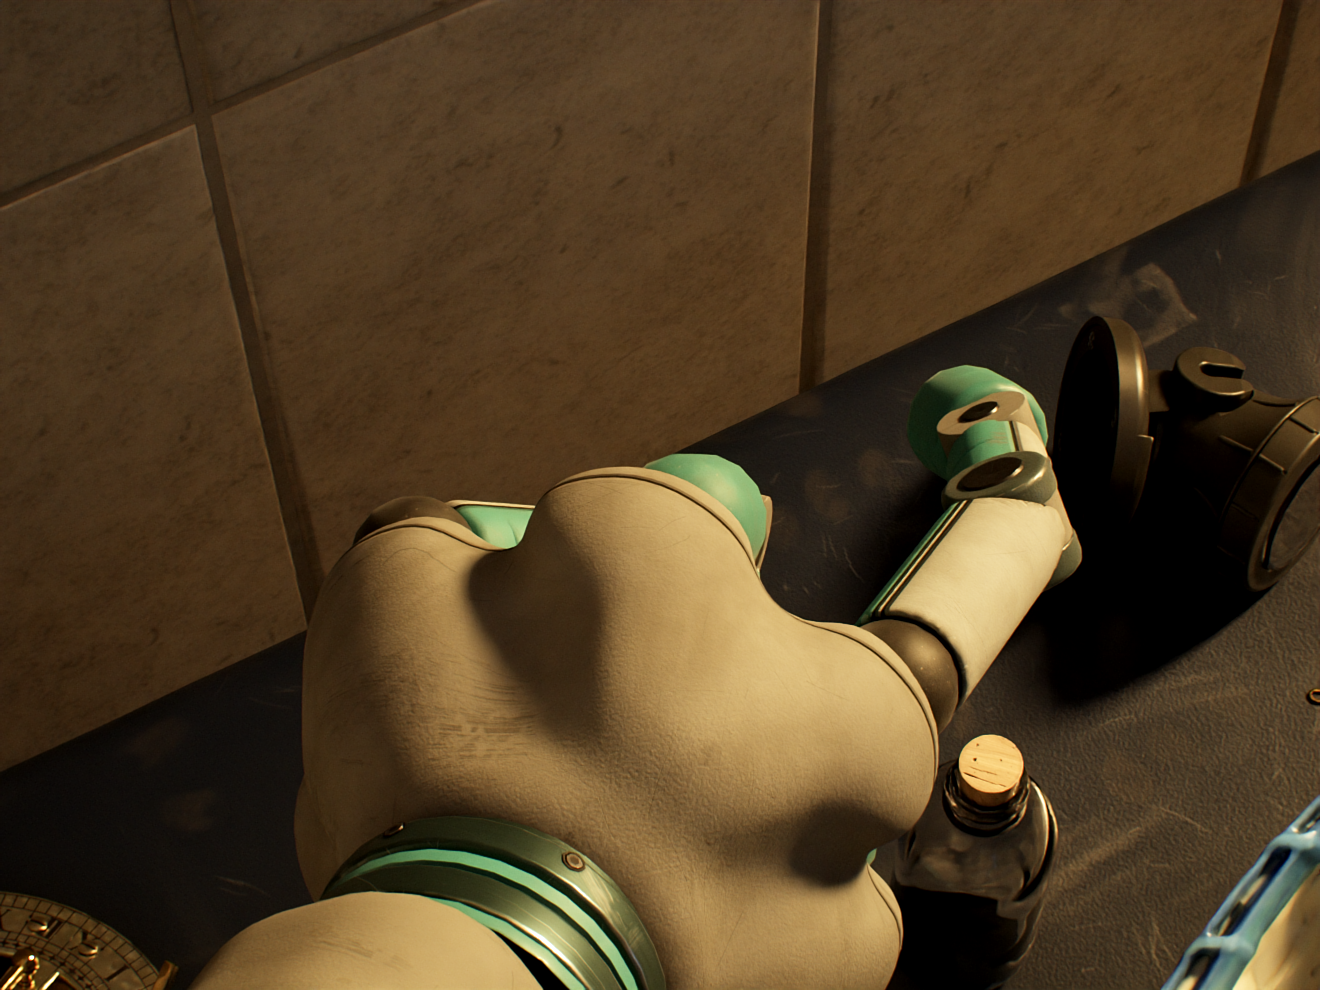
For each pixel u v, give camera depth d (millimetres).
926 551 524
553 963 426
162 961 755
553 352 968
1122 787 783
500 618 480
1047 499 543
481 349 945
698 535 478
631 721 458
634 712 458
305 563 994
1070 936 758
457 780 459
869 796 476
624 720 458
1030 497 541
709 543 478
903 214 1015
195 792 784
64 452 872
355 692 477
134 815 780
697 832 458
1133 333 792
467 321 928
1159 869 769
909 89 956
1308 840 647
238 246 842
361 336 905
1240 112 1083
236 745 792
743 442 844
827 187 977
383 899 415
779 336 1036
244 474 930
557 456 1021
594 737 458
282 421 920
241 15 763
